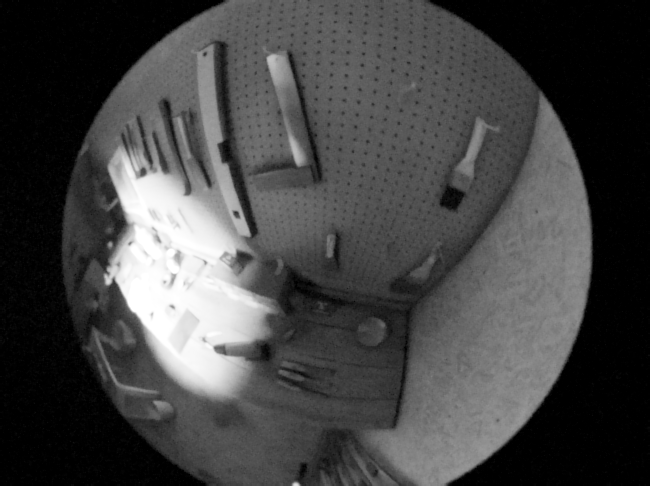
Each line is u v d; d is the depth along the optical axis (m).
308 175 0.331
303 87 0.200
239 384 0.493
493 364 0.170
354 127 0.249
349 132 0.258
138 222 0.939
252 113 0.246
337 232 0.465
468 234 0.347
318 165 0.326
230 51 0.116
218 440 0.516
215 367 0.520
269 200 0.426
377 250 0.483
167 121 0.221
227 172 0.344
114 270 0.624
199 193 0.452
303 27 0.091
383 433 0.413
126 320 1.007
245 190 0.413
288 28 0.091
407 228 0.396
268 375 0.547
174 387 0.775
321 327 0.718
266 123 0.264
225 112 0.241
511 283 0.207
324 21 0.078
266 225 0.507
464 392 0.206
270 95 0.215
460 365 0.283
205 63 0.113
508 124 0.110
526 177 0.152
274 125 0.267
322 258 0.573
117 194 0.665
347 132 0.259
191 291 0.758
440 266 0.469
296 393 0.506
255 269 0.651
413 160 0.266
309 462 0.536
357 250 0.503
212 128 0.250
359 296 0.767
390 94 0.183
